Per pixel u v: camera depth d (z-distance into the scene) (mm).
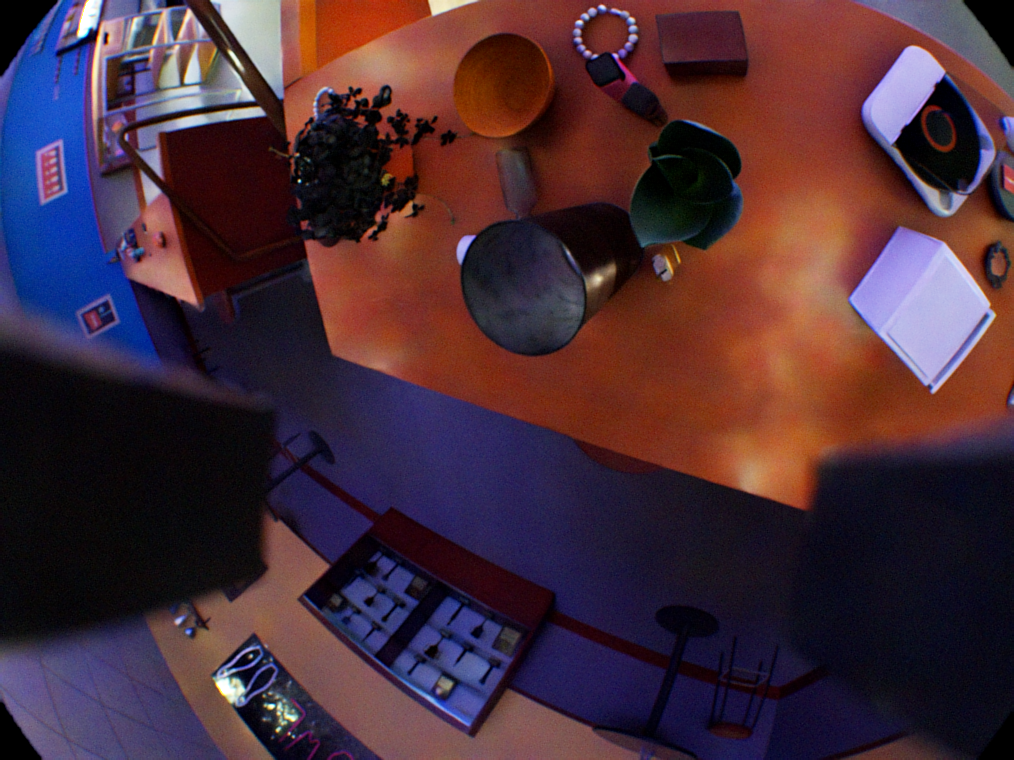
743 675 2378
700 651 2482
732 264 327
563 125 338
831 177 227
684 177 252
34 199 2158
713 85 242
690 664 2653
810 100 200
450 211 469
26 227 2204
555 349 260
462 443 2566
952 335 158
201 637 2648
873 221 221
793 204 263
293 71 454
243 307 3656
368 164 348
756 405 384
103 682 1002
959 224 157
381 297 632
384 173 372
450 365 627
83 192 3139
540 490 2386
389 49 366
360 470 3920
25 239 2269
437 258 523
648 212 250
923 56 83
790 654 1944
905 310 180
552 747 2164
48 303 3139
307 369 3379
